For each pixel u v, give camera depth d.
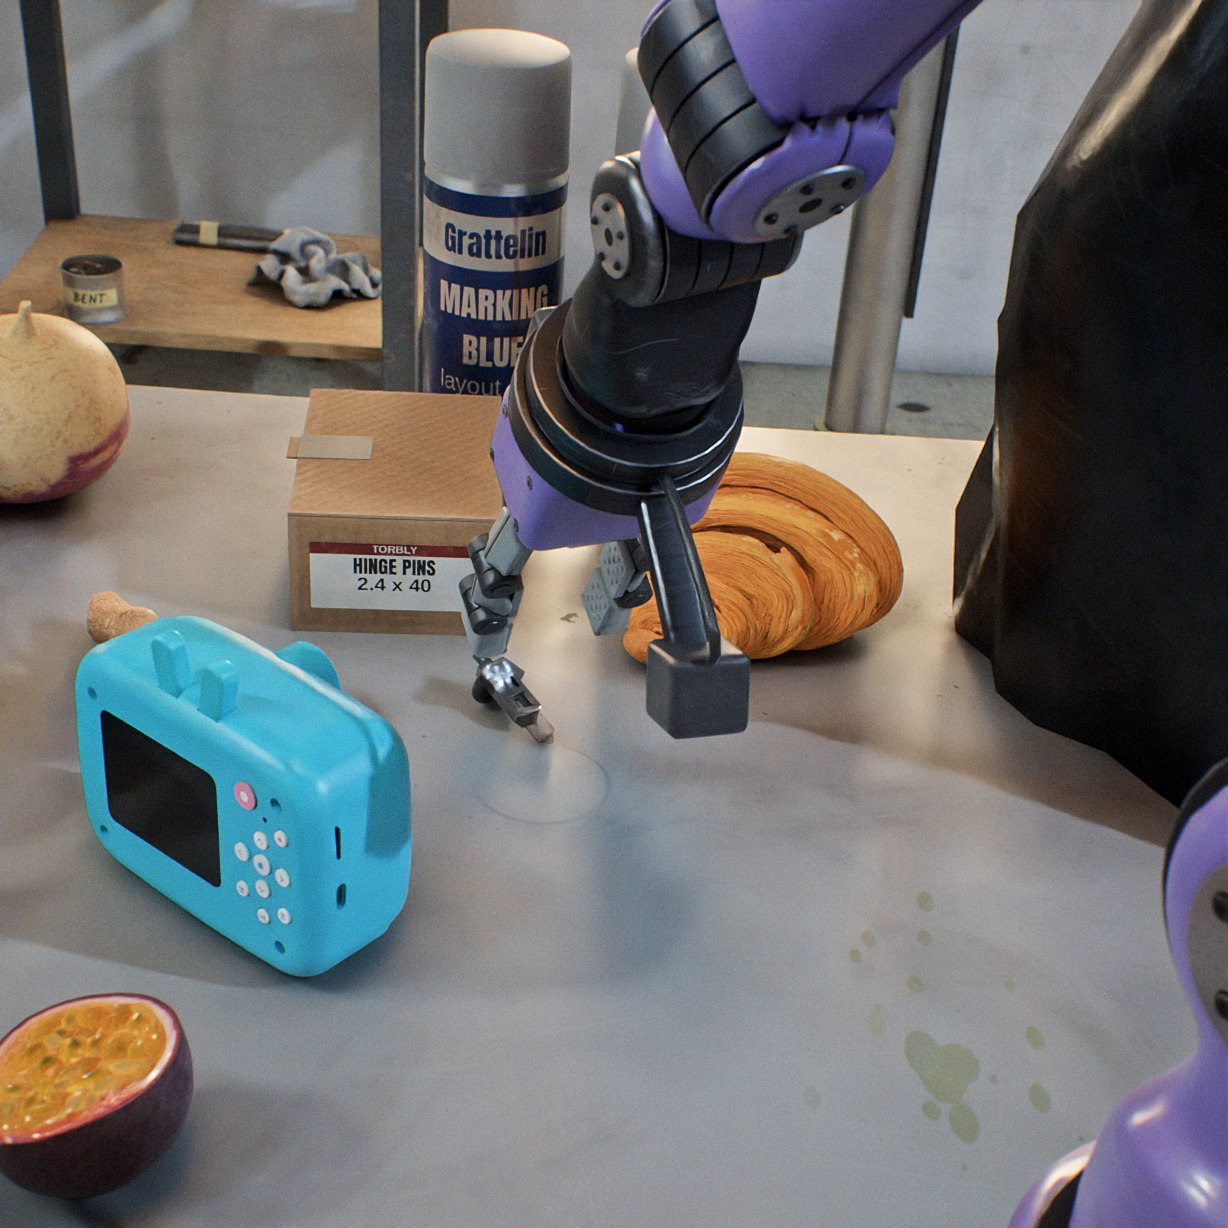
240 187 2.908
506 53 0.840
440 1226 0.537
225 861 0.607
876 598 0.787
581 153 2.866
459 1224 0.538
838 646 0.815
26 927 0.633
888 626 0.831
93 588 0.819
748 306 0.532
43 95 2.566
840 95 0.422
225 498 0.896
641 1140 0.568
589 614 0.698
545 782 0.718
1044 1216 0.418
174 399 0.984
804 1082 0.592
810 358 3.023
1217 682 0.698
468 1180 0.551
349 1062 0.588
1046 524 0.735
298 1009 0.607
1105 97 0.664
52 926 0.634
